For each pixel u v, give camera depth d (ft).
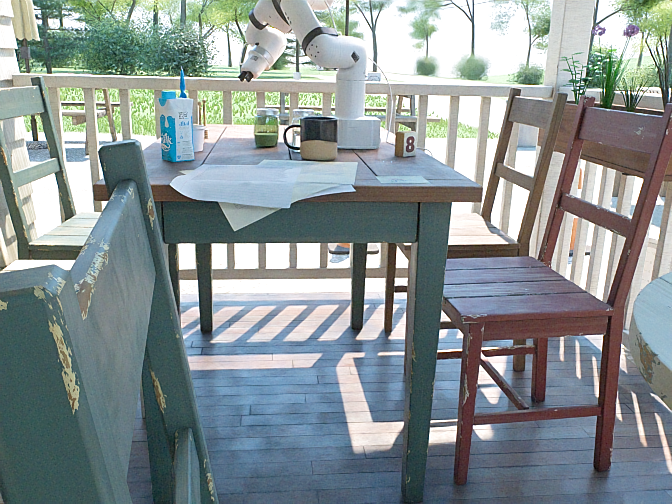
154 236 1.728
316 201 3.880
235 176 4.035
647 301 2.144
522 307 4.691
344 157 5.022
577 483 5.069
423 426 4.609
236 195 3.704
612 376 4.955
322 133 4.724
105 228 1.181
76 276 0.924
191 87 7.830
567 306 4.730
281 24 5.941
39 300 0.596
